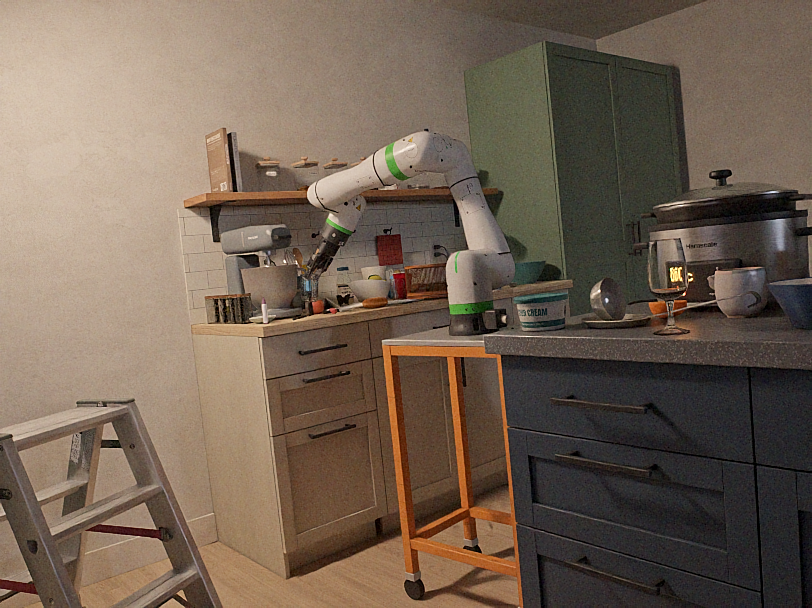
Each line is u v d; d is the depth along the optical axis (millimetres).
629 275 3881
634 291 3910
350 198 2393
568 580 1346
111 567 2640
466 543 2465
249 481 2617
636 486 1206
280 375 2463
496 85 3730
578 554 1310
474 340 1966
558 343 1264
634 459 1194
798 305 1028
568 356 1250
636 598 1230
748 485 1044
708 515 1108
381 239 3466
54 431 1739
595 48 4705
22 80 2489
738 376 1038
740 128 4046
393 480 2774
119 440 1989
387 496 2753
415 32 3685
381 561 2564
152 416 2769
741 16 3963
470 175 2300
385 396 2757
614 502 1244
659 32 4358
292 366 2495
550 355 1281
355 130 3426
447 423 2963
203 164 2926
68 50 2590
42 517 1607
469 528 2450
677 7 4179
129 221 2727
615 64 3844
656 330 1208
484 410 3117
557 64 3529
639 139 3990
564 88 3560
